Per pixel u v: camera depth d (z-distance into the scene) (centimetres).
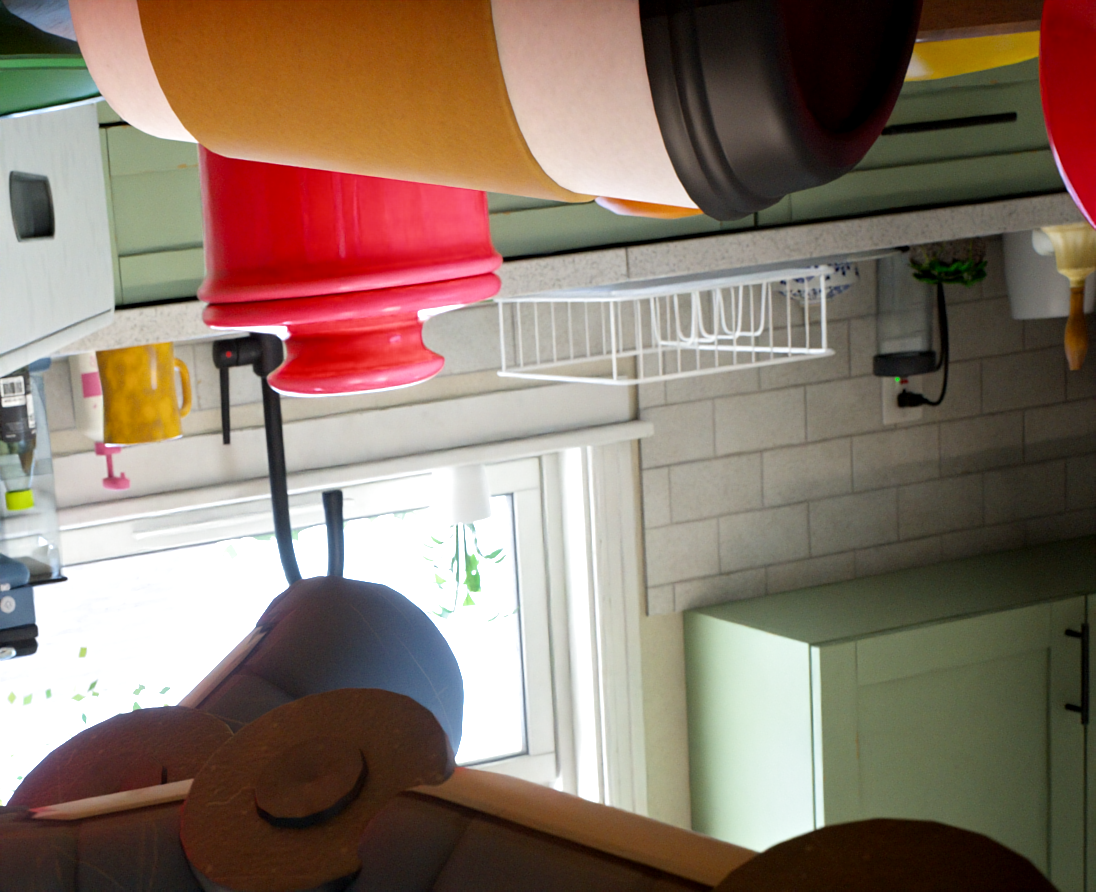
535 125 23.8
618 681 278.4
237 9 25.3
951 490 290.5
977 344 287.5
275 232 59.6
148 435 192.6
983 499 292.6
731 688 271.1
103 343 182.0
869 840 8.9
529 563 280.2
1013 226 211.1
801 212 205.5
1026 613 259.3
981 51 61.7
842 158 23.8
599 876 9.4
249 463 255.2
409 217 59.1
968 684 259.3
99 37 27.3
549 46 22.8
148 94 27.5
